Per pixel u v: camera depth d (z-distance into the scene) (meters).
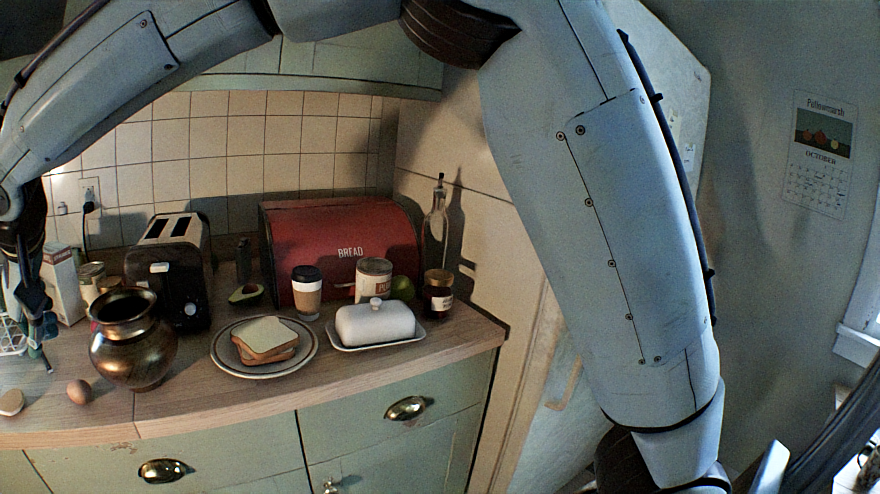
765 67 0.942
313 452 0.621
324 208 0.933
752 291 1.119
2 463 0.213
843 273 0.785
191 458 0.468
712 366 0.193
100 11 0.115
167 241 0.579
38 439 0.266
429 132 1.012
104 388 0.415
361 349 0.663
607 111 0.150
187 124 0.815
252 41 0.168
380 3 0.165
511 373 0.848
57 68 0.114
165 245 0.558
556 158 0.164
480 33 0.158
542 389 0.783
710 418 0.192
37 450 0.273
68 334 0.495
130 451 0.394
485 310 0.903
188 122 0.815
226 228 0.971
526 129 0.166
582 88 0.148
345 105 1.076
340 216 0.914
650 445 0.201
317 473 0.642
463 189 0.925
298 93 0.978
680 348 0.180
